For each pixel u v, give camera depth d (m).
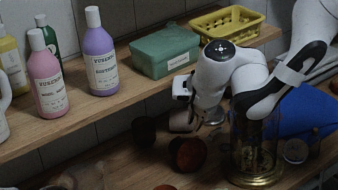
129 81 1.239
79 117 1.115
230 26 1.470
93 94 1.197
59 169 1.481
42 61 1.039
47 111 1.098
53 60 1.056
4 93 1.033
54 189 1.119
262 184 1.339
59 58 1.246
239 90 1.076
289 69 0.991
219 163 1.454
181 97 1.172
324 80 1.815
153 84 1.218
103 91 1.170
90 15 1.081
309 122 1.568
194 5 1.583
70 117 1.117
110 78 1.158
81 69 1.312
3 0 1.179
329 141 1.507
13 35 1.234
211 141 1.547
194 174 1.420
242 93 1.064
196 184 1.384
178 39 1.260
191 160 1.412
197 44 1.273
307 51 0.964
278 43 1.962
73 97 1.191
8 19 1.207
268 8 1.828
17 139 1.058
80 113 1.128
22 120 1.120
